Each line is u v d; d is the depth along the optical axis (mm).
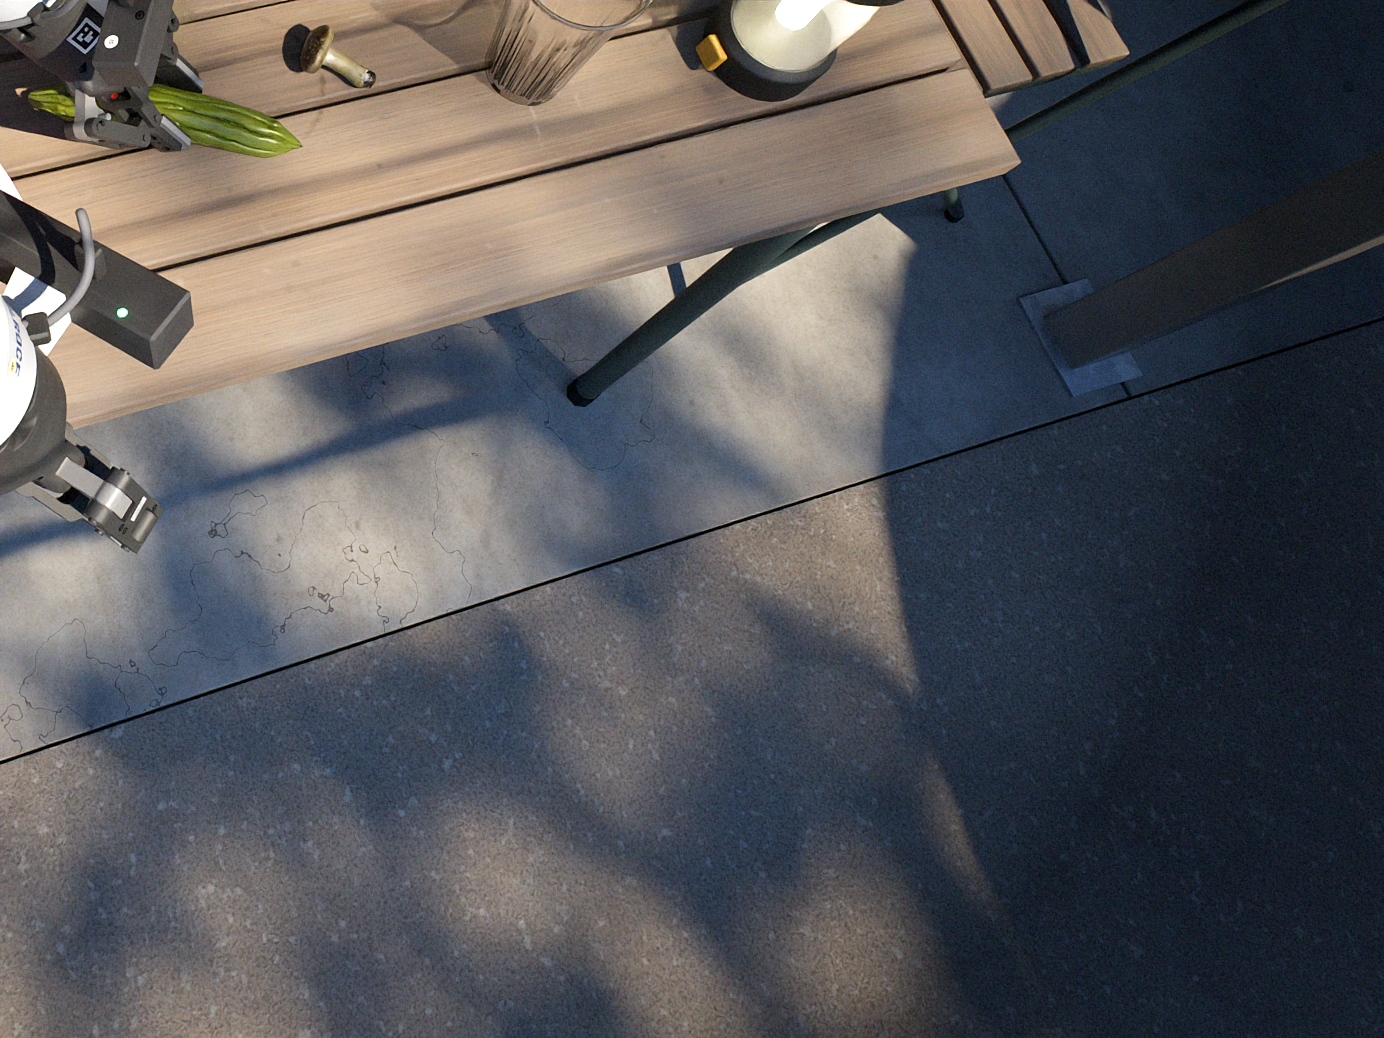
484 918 1459
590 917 1471
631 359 1527
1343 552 1732
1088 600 1671
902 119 1035
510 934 1456
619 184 987
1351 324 1862
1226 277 1543
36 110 959
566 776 1524
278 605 1560
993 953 1503
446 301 936
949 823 1551
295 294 926
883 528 1678
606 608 1602
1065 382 1776
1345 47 2048
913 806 1553
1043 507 1712
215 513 1593
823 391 1739
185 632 1537
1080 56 1415
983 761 1582
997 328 1802
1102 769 1593
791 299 1786
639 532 1641
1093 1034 1483
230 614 1550
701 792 1533
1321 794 1610
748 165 1005
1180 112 1970
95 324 589
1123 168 1922
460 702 1542
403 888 1461
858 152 1019
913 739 1582
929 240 1843
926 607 1645
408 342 1703
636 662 1581
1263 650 1671
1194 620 1676
